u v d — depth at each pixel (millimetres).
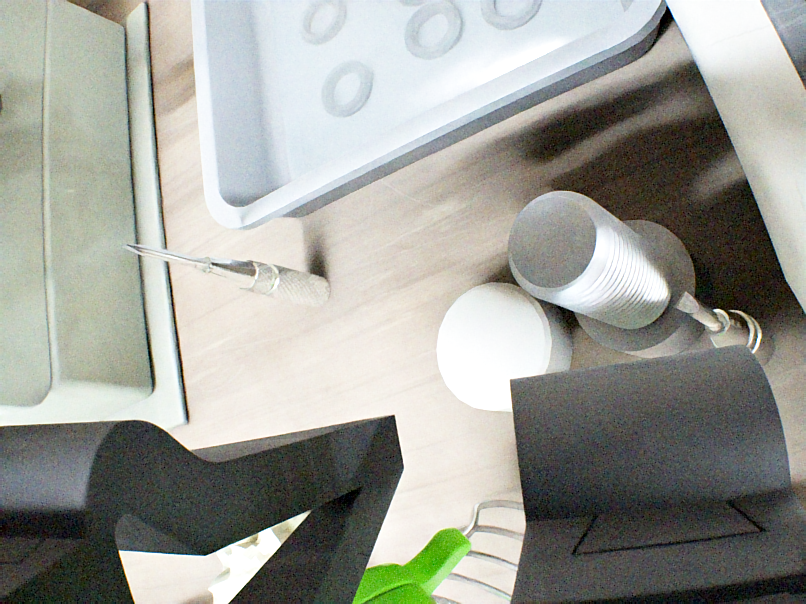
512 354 188
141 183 305
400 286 229
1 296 236
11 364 231
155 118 314
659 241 166
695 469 50
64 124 284
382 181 239
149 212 299
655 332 164
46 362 243
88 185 285
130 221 298
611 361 189
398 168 227
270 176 255
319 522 112
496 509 201
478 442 207
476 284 215
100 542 64
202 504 79
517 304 190
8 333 234
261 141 258
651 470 51
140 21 329
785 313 166
